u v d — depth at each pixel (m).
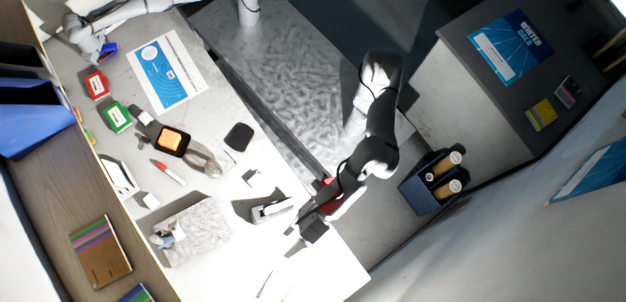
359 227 2.386
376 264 2.315
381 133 0.963
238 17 1.872
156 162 1.458
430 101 2.208
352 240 2.359
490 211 1.563
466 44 1.818
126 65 1.570
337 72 1.889
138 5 1.319
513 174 1.887
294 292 1.391
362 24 2.797
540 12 1.952
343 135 1.803
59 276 0.866
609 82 1.887
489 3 1.916
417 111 2.378
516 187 1.596
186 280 1.368
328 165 1.755
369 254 2.346
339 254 1.458
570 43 1.921
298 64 1.878
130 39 1.606
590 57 1.908
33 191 0.913
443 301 1.019
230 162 1.508
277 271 1.415
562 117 1.775
